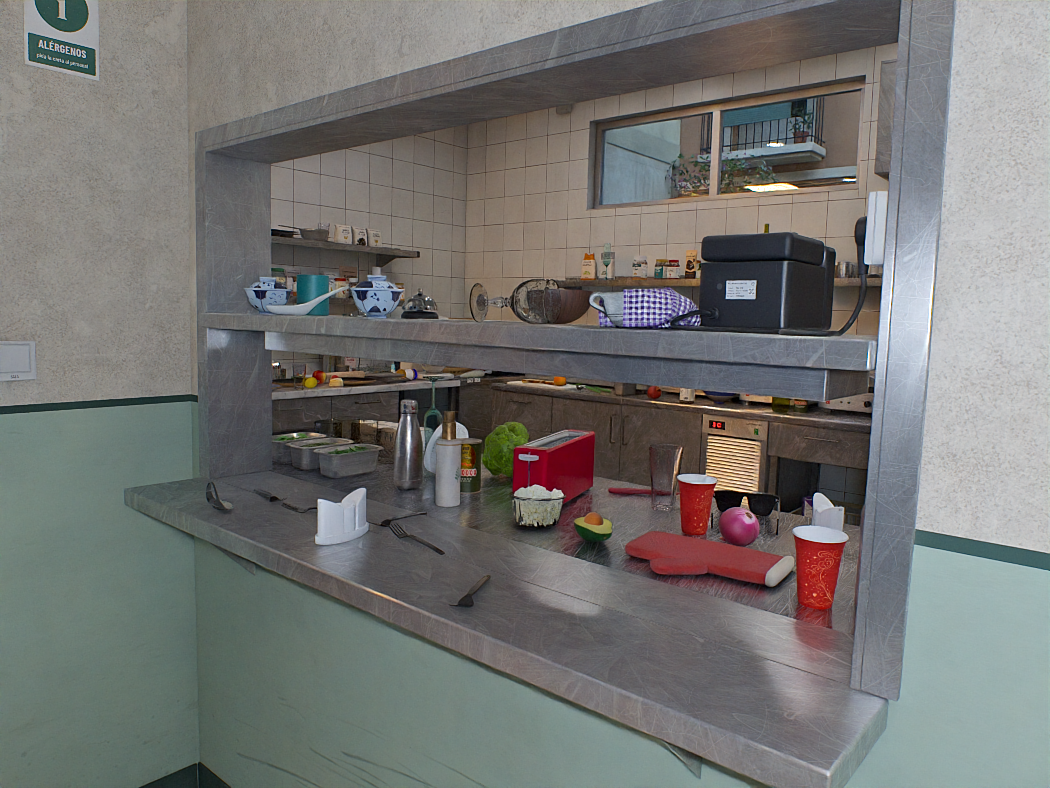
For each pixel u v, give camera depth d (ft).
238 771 6.176
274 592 5.622
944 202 2.610
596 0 3.481
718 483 12.922
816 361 2.837
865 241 2.942
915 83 2.609
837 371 3.305
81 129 5.471
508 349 4.359
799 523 5.261
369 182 17.129
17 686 5.469
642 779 3.581
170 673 6.356
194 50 5.920
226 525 4.821
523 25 3.768
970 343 2.586
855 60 13.160
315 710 5.367
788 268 3.405
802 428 11.916
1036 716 2.519
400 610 3.643
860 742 2.554
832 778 2.341
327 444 6.729
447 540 4.649
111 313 5.751
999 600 2.573
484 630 3.338
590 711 3.759
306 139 5.310
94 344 5.678
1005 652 2.570
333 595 3.998
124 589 6.006
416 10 4.259
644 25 3.284
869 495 2.797
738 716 2.662
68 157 5.424
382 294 4.956
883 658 2.797
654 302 3.447
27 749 5.552
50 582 5.585
